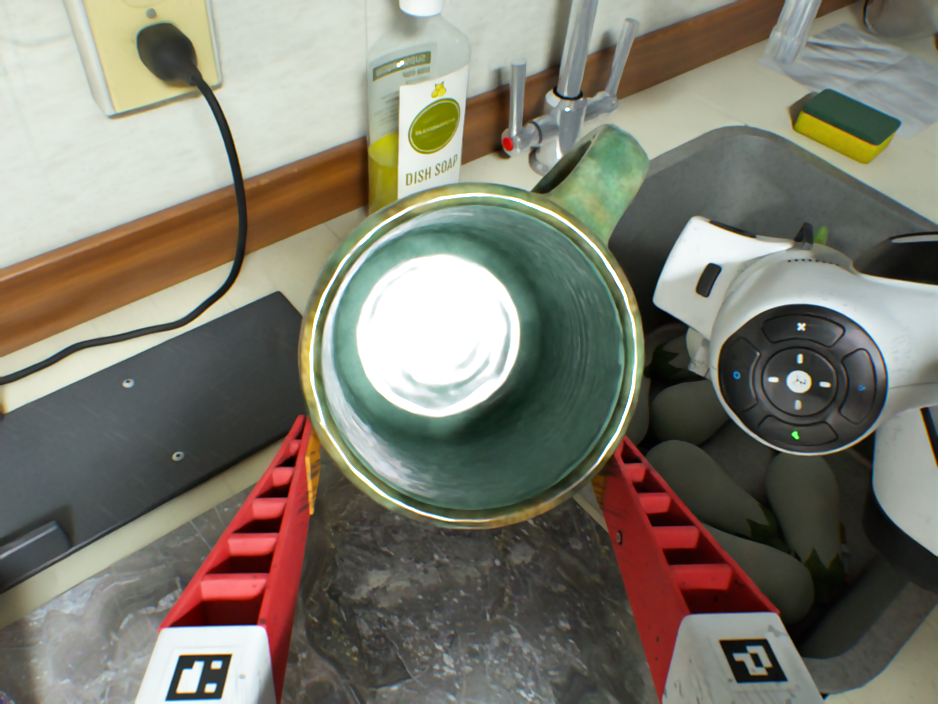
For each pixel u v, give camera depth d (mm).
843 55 1023
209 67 517
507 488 209
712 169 884
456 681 439
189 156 583
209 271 651
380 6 612
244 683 129
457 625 461
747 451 938
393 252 282
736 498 824
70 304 580
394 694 432
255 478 521
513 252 265
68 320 587
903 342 324
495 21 705
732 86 943
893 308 333
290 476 186
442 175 643
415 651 449
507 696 436
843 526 866
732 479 843
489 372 293
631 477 192
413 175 621
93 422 533
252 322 608
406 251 284
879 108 935
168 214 590
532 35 749
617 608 476
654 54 883
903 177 838
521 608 471
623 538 186
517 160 798
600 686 444
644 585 169
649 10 848
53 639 436
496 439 265
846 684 457
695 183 877
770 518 820
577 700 437
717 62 983
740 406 355
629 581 181
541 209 187
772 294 349
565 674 447
